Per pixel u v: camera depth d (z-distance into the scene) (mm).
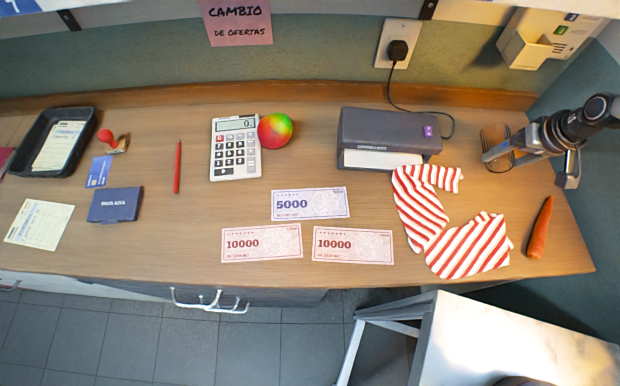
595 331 469
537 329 422
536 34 442
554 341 411
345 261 482
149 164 577
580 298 509
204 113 644
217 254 487
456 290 969
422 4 445
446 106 655
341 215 522
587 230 502
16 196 539
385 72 590
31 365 1101
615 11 196
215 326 1222
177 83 613
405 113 524
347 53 548
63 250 484
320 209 528
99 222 509
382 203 534
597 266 477
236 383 1110
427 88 605
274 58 560
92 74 571
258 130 557
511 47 456
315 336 1207
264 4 450
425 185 550
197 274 470
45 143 604
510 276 463
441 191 546
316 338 1203
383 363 1148
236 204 533
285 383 1113
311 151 590
